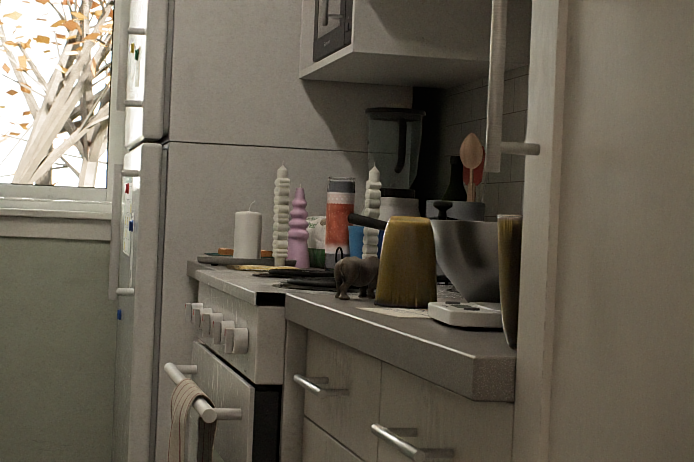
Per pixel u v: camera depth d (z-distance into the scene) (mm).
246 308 2126
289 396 2032
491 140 1107
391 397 1543
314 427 1951
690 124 877
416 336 1330
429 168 3622
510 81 3022
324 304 1781
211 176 3384
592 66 1038
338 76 3315
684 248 878
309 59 3397
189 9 3366
